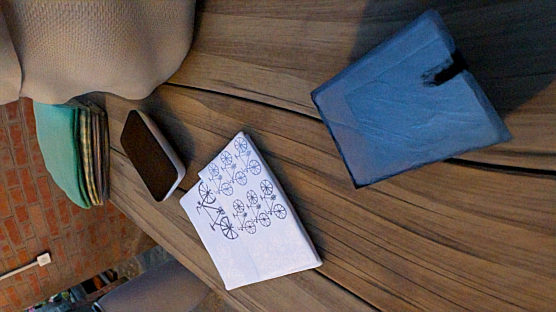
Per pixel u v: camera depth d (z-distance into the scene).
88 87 0.289
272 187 0.301
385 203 0.218
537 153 0.148
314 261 0.284
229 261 0.415
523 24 0.140
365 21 0.182
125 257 2.276
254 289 0.407
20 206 1.466
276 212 0.309
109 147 0.644
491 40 0.147
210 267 0.481
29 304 1.799
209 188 0.402
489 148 0.158
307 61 0.230
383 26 0.176
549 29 0.136
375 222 0.231
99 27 0.223
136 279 2.121
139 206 0.618
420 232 0.201
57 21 0.211
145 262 3.228
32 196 1.494
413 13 0.163
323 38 0.210
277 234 0.320
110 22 0.224
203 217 0.432
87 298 3.635
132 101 0.496
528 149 0.149
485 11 0.146
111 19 0.222
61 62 0.248
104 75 0.272
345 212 0.255
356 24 0.187
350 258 0.265
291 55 0.240
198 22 0.311
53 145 0.676
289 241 0.308
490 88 0.151
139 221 0.645
